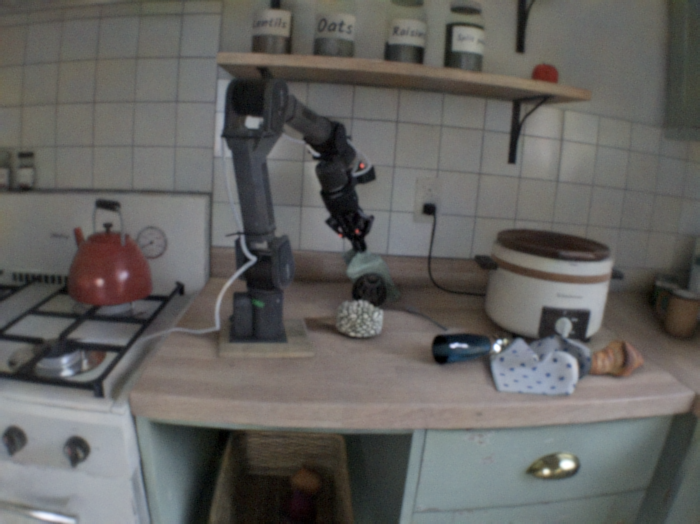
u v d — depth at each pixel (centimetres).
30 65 111.6
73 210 114.8
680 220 133.5
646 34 120.5
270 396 70.3
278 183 123.9
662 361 87.9
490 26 118.4
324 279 128.7
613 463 78.0
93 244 98.7
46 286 116.7
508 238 107.6
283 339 87.1
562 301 91.0
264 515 102.6
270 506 105.9
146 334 95.0
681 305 99.7
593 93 123.8
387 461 93.1
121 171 120.3
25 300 105.7
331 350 87.7
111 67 113.9
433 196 126.4
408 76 100.3
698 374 81.6
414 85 115.1
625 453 77.7
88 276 96.3
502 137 124.7
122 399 68.1
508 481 76.7
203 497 107.0
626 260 135.0
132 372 79.1
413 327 101.3
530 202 129.1
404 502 76.1
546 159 126.7
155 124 118.3
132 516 68.8
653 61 122.4
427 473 75.0
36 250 115.8
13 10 106.7
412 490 75.6
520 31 118.4
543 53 120.7
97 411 65.5
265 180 77.9
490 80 99.3
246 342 85.4
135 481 72.4
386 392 73.9
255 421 69.0
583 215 131.0
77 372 75.9
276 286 84.8
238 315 85.8
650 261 135.7
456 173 126.1
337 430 72.1
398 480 81.3
